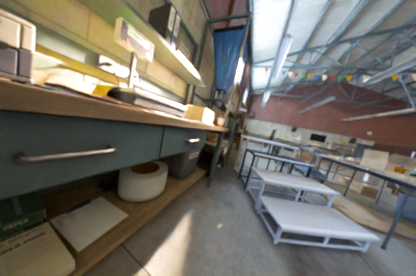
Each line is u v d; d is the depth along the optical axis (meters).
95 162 0.247
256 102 12.009
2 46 0.219
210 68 2.088
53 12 0.497
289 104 10.765
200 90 1.958
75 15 0.561
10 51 0.241
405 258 0.881
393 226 0.930
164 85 1.227
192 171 1.302
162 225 0.792
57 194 0.666
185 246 0.689
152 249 0.633
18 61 0.255
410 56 5.264
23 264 0.311
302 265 0.710
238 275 0.597
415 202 1.562
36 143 0.167
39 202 0.471
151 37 0.724
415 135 7.453
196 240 0.741
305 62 6.572
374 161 1.463
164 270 0.553
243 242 0.796
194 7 1.327
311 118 10.081
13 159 0.150
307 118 10.206
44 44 0.484
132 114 0.271
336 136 9.383
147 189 0.737
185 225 0.833
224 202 1.196
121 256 0.566
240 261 0.669
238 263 0.656
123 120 0.255
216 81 1.765
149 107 0.462
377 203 2.049
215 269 0.604
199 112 0.928
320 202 1.643
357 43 4.591
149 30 0.662
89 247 0.436
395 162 1.275
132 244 0.633
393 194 2.942
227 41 1.549
